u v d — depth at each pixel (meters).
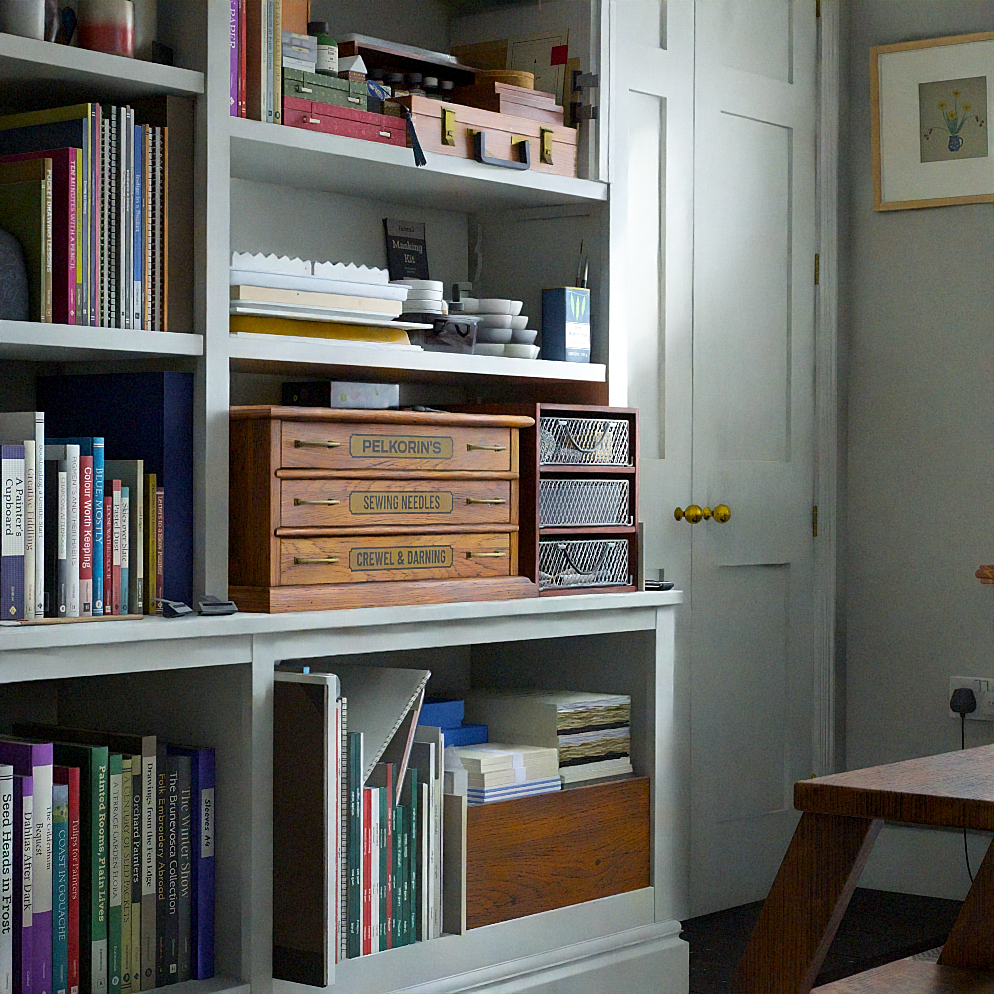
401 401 3.804
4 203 2.874
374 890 3.164
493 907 3.377
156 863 2.941
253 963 2.973
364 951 3.149
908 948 4.155
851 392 4.852
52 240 2.884
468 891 3.331
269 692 2.993
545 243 3.845
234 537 3.090
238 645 2.948
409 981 3.221
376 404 3.575
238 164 3.342
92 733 2.978
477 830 3.346
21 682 3.175
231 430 3.093
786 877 1.700
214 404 3.041
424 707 3.527
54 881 2.809
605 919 3.591
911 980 1.969
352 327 3.289
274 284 3.155
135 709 3.124
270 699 2.994
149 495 2.976
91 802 2.860
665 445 4.319
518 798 3.428
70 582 2.872
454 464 3.349
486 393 3.912
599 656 3.778
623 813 3.636
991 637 4.649
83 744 2.903
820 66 4.743
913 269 4.759
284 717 2.987
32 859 2.781
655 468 4.294
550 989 3.444
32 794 2.780
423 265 3.817
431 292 3.454
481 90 3.568
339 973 3.106
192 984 2.964
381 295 3.330
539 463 3.482
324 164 3.337
